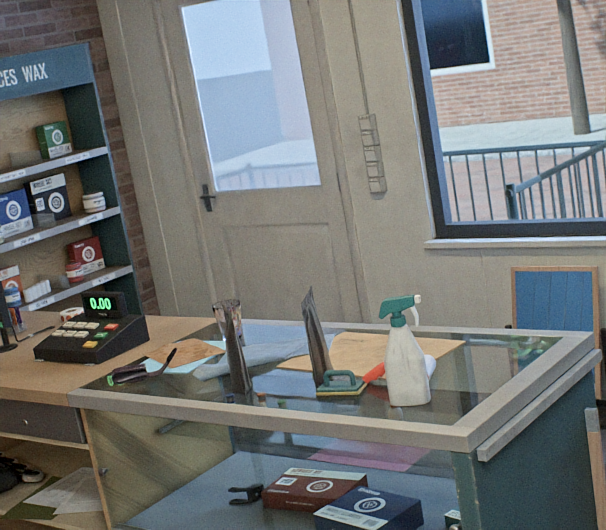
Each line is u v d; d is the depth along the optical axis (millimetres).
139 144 6154
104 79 6097
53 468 3891
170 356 3109
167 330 3598
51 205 5692
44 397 3179
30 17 5696
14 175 5281
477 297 5114
